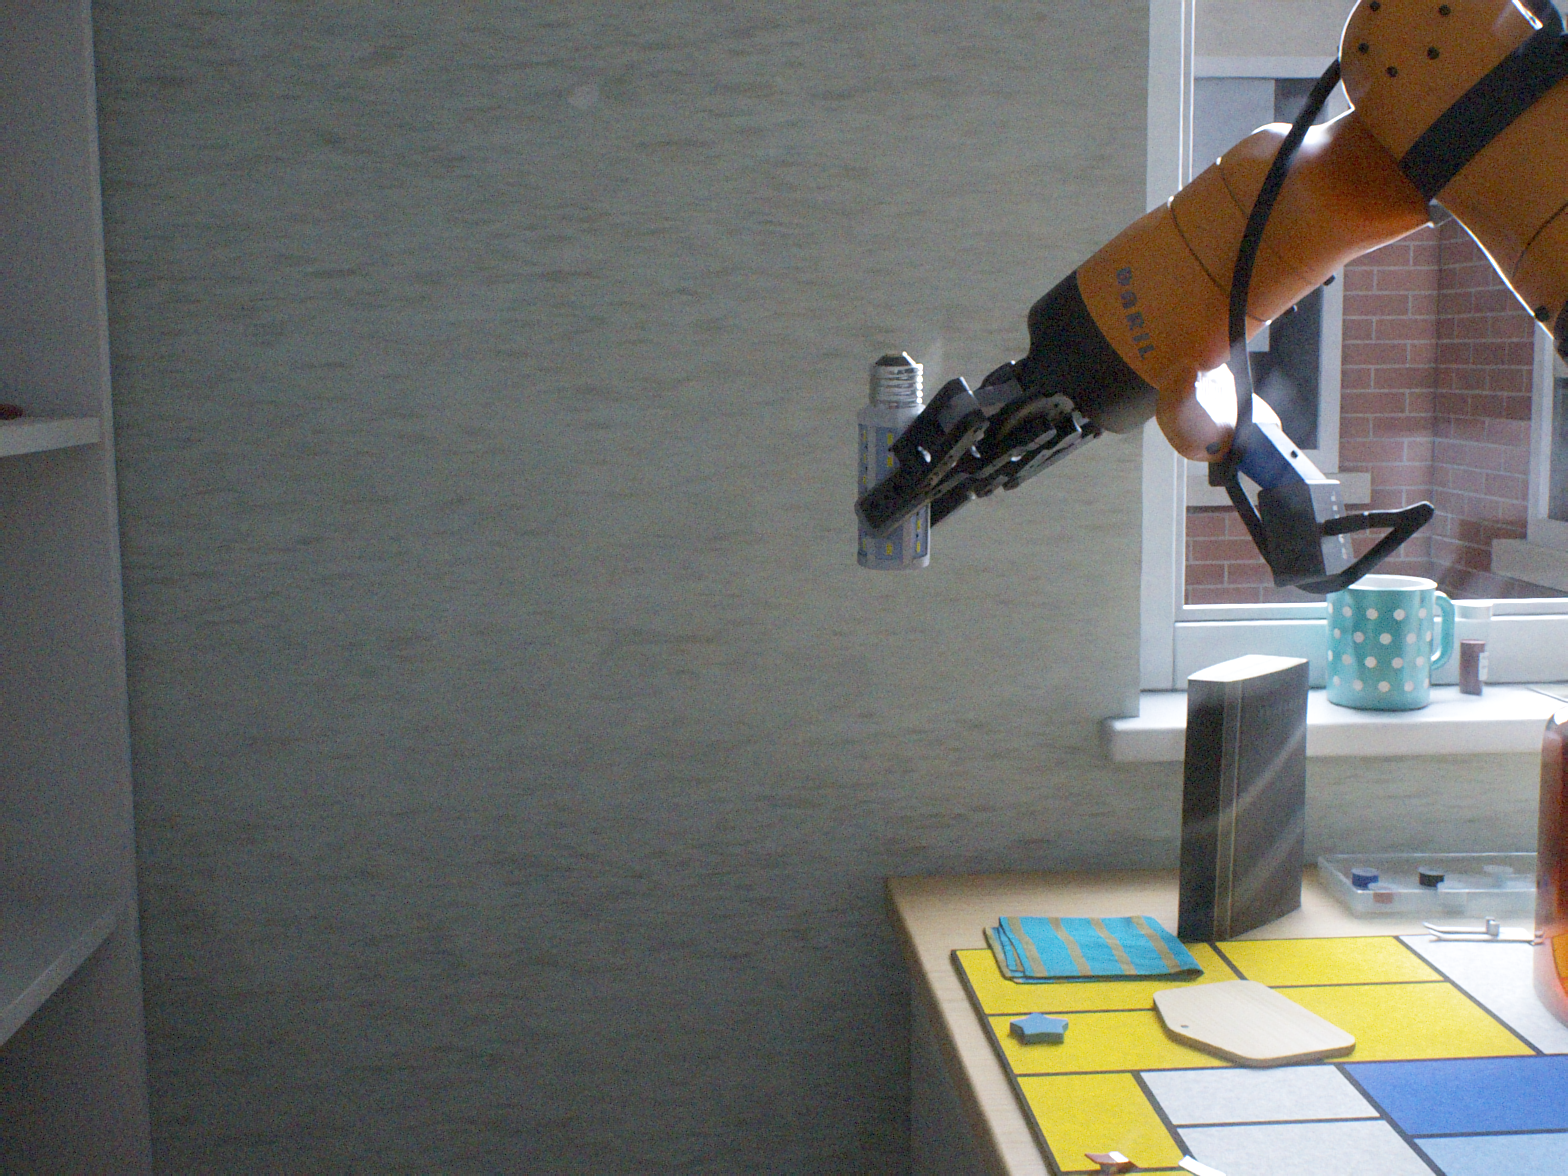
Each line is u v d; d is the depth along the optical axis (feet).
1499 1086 3.076
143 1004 4.289
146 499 4.243
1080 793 4.495
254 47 4.143
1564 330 2.157
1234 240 2.453
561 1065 4.477
